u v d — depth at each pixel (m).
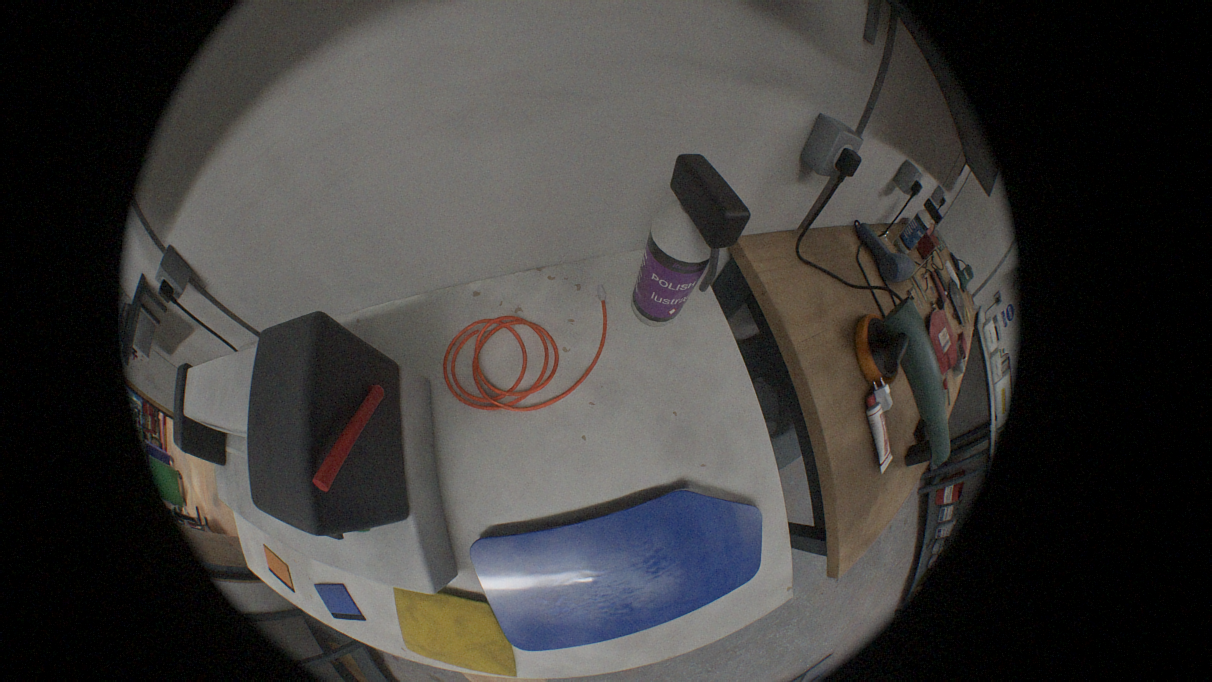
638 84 0.202
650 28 0.151
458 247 0.342
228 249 0.181
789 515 0.797
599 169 0.285
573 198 0.315
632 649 0.144
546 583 0.192
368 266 0.322
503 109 0.205
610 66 0.184
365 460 0.162
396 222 0.279
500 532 0.240
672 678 0.357
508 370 0.337
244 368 0.139
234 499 0.128
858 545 0.141
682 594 0.172
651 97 0.215
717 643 0.466
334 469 0.110
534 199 0.305
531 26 0.142
